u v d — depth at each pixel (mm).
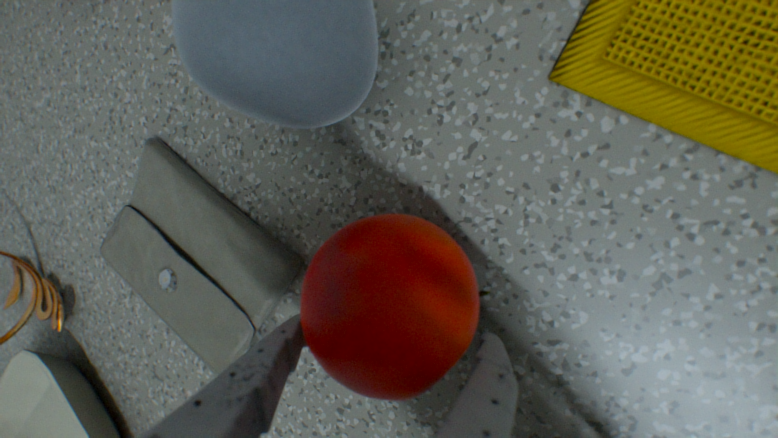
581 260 108
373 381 80
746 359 96
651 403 106
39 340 234
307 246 145
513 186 113
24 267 219
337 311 78
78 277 208
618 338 107
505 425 73
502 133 112
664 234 100
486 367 90
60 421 227
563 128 106
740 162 92
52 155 203
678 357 102
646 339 104
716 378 99
